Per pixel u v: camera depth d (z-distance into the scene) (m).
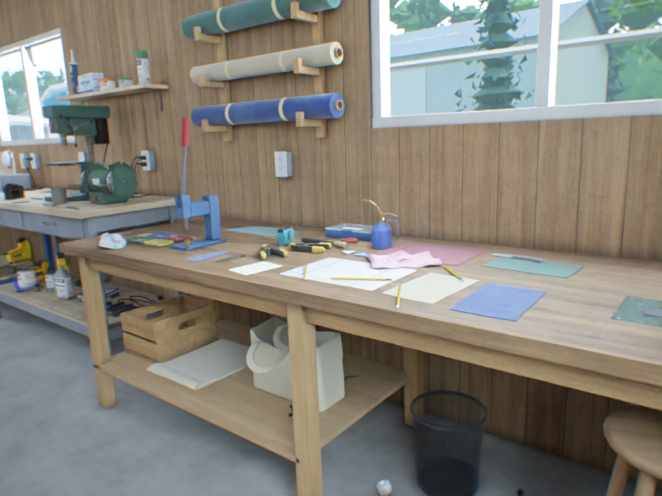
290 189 2.576
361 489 1.831
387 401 2.431
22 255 4.611
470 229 2.028
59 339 3.371
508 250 1.857
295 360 1.583
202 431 2.236
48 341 3.343
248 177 2.746
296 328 1.554
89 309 2.367
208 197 2.151
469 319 1.186
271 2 2.252
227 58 2.679
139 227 2.994
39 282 3.849
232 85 2.693
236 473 1.945
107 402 2.462
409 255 1.801
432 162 2.075
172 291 3.383
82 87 3.375
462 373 2.168
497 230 1.962
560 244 1.830
